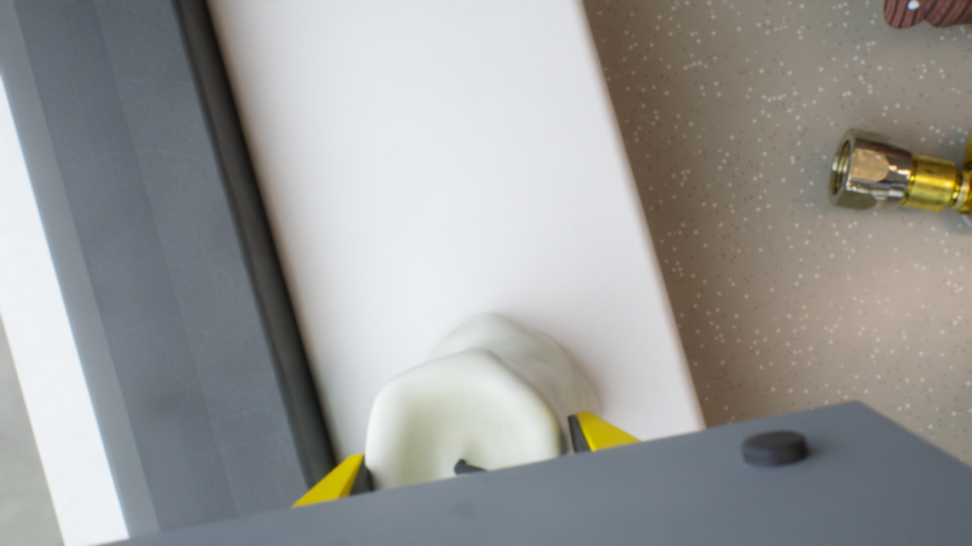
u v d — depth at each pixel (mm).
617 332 336
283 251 344
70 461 374
